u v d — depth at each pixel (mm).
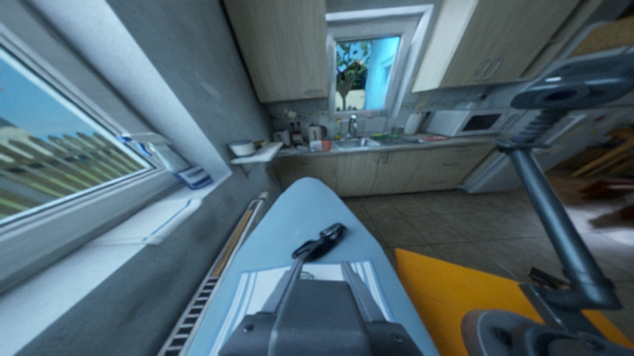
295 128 1404
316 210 416
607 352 126
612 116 904
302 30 735
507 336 187
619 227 1037
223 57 640
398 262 329
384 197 1592
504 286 273
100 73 334
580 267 178
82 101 304
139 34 310
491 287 273
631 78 150
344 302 52
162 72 350
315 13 695
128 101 379
